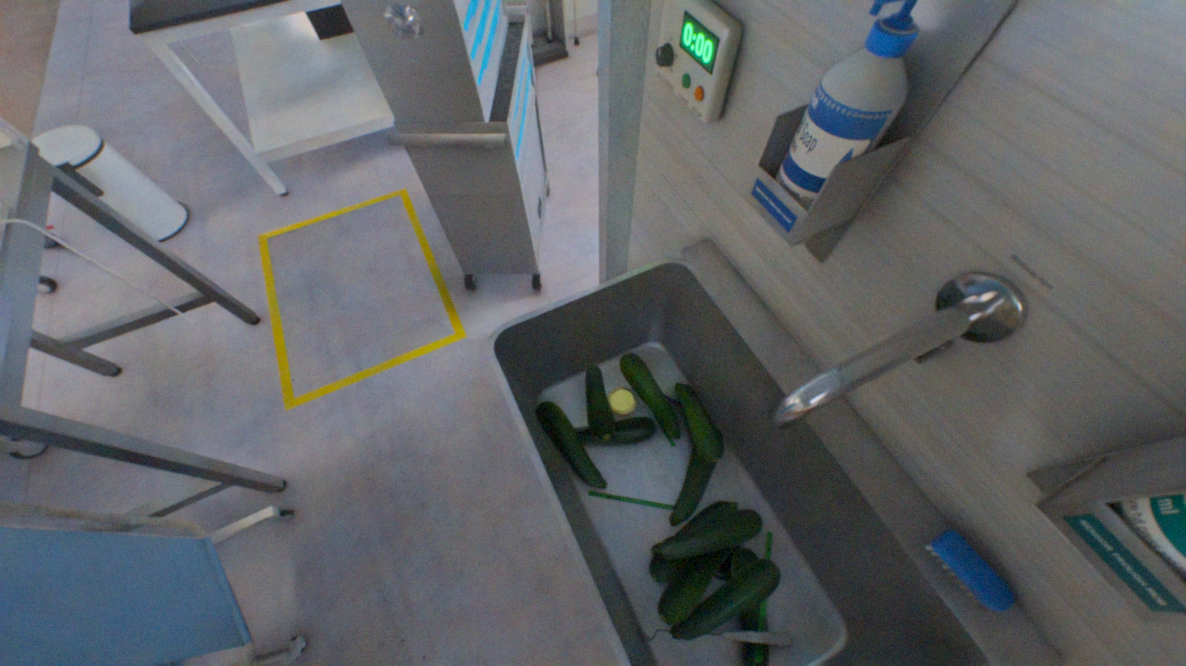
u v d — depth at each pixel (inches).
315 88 83.41
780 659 25.33
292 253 75.43
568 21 105.03
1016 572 18.39
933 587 19.41
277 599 50.15
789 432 24.77
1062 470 14.88
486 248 63.32
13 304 33.43
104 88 99.94
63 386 63.48
